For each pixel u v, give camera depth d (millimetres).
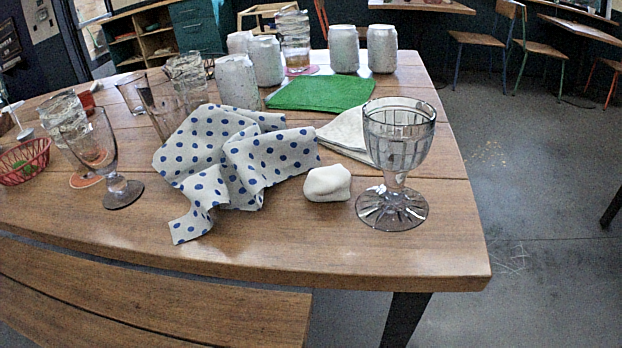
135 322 566
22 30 2734
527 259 1079
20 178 516
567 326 815
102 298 613
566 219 1199
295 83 664
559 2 1822
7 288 618
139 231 370
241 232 357
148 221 383
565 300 898
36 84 3420
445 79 2510
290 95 616
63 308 584
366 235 338
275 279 329
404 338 513
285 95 617
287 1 2509
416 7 1768
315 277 314
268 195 402
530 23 2198
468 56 2612
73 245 380
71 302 600
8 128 823
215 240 350
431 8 1751
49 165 543
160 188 435
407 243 324
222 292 625
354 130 480
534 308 908
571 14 1977
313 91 622
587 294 888
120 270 679
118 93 835
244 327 558
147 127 602
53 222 396
